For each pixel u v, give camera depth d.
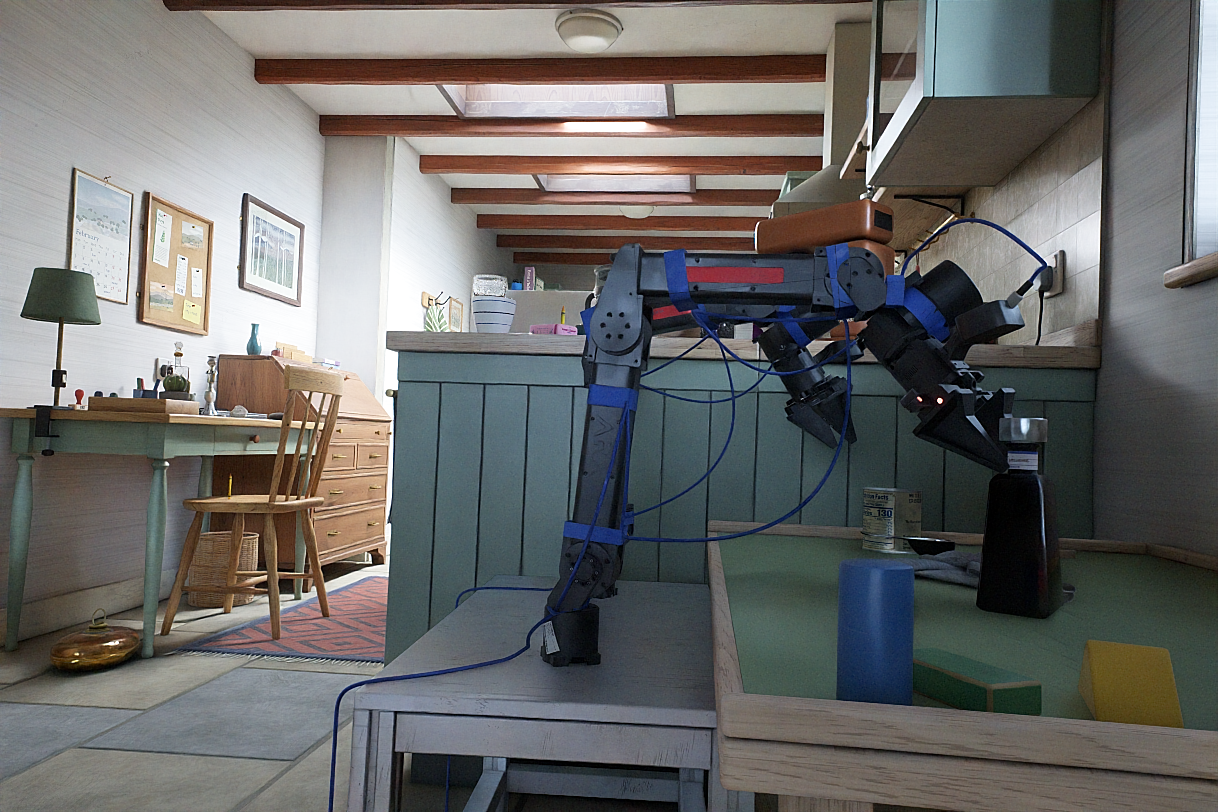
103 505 3.233
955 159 2.020
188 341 3.715
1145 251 1.470
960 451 0.832
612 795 1.486
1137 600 0.918
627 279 0.935
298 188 4.648
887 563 0.489
